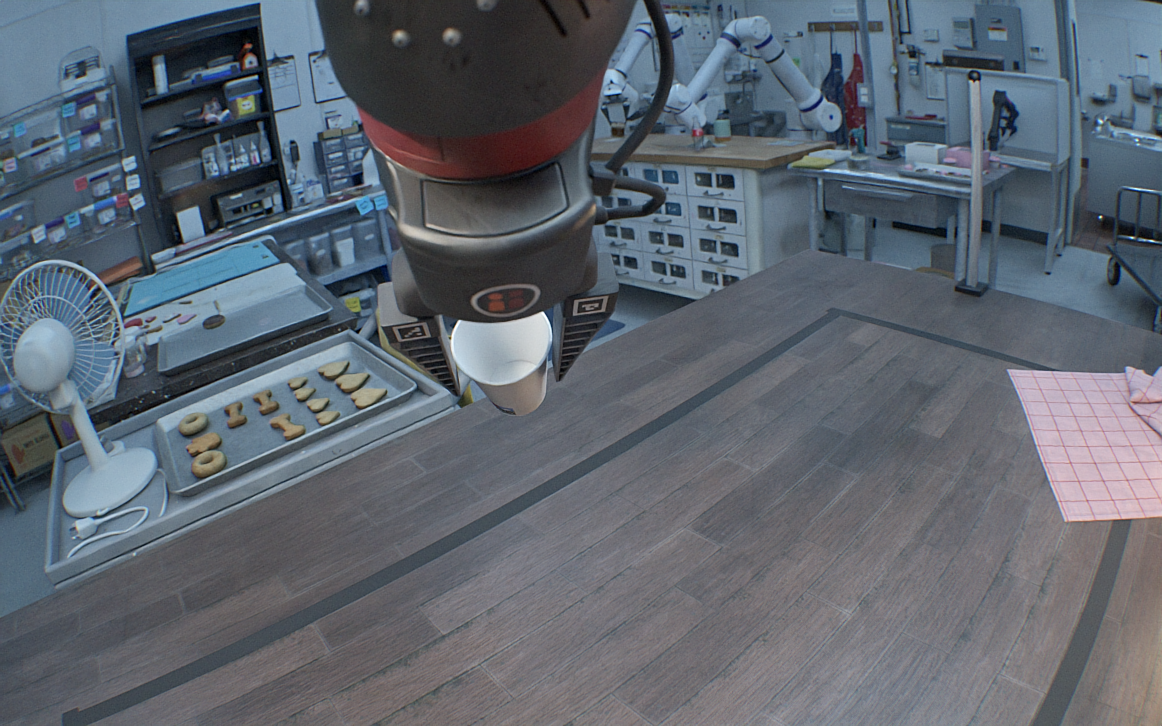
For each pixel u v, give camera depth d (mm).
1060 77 3424
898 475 665
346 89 167
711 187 2825
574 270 222
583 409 903
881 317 1061
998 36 3611
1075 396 725
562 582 597
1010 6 3422
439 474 793
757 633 503
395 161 196
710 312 1170
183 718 435
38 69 2184
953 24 3892
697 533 638
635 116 3029
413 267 205
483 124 165
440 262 193
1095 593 427
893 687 417
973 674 402
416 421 996
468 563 635
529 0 131
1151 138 3623
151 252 2848
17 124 1926
